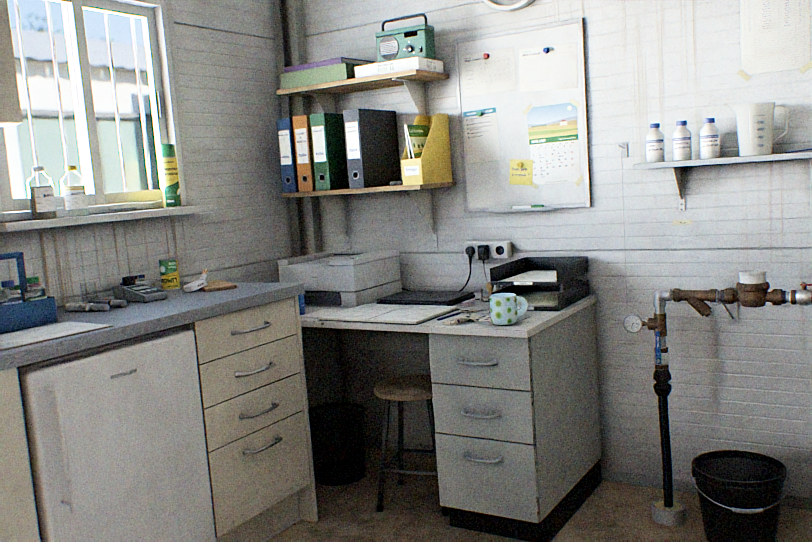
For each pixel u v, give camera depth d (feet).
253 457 8.693
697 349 9.399
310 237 11.994
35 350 6.354
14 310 7.252
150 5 9.863
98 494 6.928
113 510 7.062
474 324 8.560
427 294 10.430
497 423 8.468
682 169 9.185
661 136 8.875
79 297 8.998
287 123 10.940
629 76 9.369
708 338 9.314
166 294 8.681
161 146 9.666
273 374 8.969
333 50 11.531
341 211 11.715
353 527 9.389
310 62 11.778
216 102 10.810
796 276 8.726
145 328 7.289
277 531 9.347
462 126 10.572
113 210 9.336
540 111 9.969
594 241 9.875
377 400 12.006
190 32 10.401
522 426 8.315
